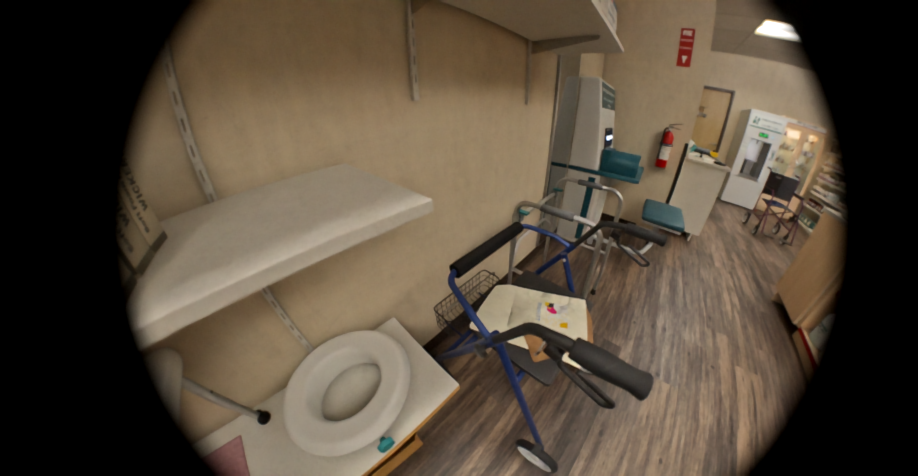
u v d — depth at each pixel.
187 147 0.241
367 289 0.688
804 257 0.945
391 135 0.587
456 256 1.014
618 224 0.638
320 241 0.194
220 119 0.281
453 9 0.566
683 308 1.281
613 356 0.271
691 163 1.801
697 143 3.684
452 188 0.849
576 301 0.740
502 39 0.767
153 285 0.112
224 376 0.368
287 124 0.383
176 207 0.255
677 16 1.236
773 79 2.220
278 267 0.164
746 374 0.781
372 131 0.541
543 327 0.336
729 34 2.010
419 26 0.517
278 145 0.383
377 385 0.562
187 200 0.270
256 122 0.334
